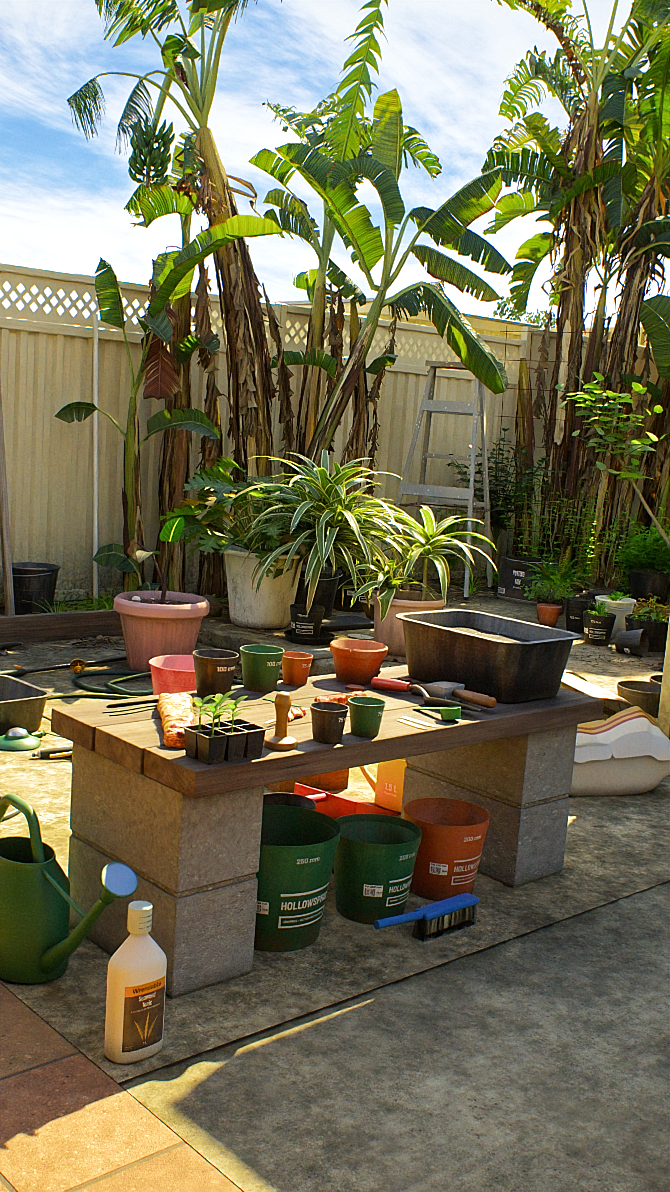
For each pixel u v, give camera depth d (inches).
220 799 85.57
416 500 334.86
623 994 91.30
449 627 120.40
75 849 94.85
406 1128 71.98
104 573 270.15
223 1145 69.07
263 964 92.12
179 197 249.85
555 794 112.83
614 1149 71.32
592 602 266.16
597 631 242.32
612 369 339.54
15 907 85.37
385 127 271.59
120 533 271.29
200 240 237.92
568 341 340.50
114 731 89.51
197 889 85.72
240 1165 67.34
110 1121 70.63
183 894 84.93
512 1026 85.21
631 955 98.31
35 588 244.24
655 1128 73.80
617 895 111.01
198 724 85.30
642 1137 72.75
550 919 104.45
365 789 137.66
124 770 88.73
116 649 222.98
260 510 252.55
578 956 97.42
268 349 290.22
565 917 105.11
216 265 252.27
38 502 256.46
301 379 299.29
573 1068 80.13
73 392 257.87
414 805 111.17
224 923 87.69
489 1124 72.99
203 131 243.99
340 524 215.25
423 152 299.88
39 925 85.54
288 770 86.69
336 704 92.08
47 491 258.51
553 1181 67.86
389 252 272.30
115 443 267.83
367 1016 85.20
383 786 130.56
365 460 319.22
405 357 322.66
